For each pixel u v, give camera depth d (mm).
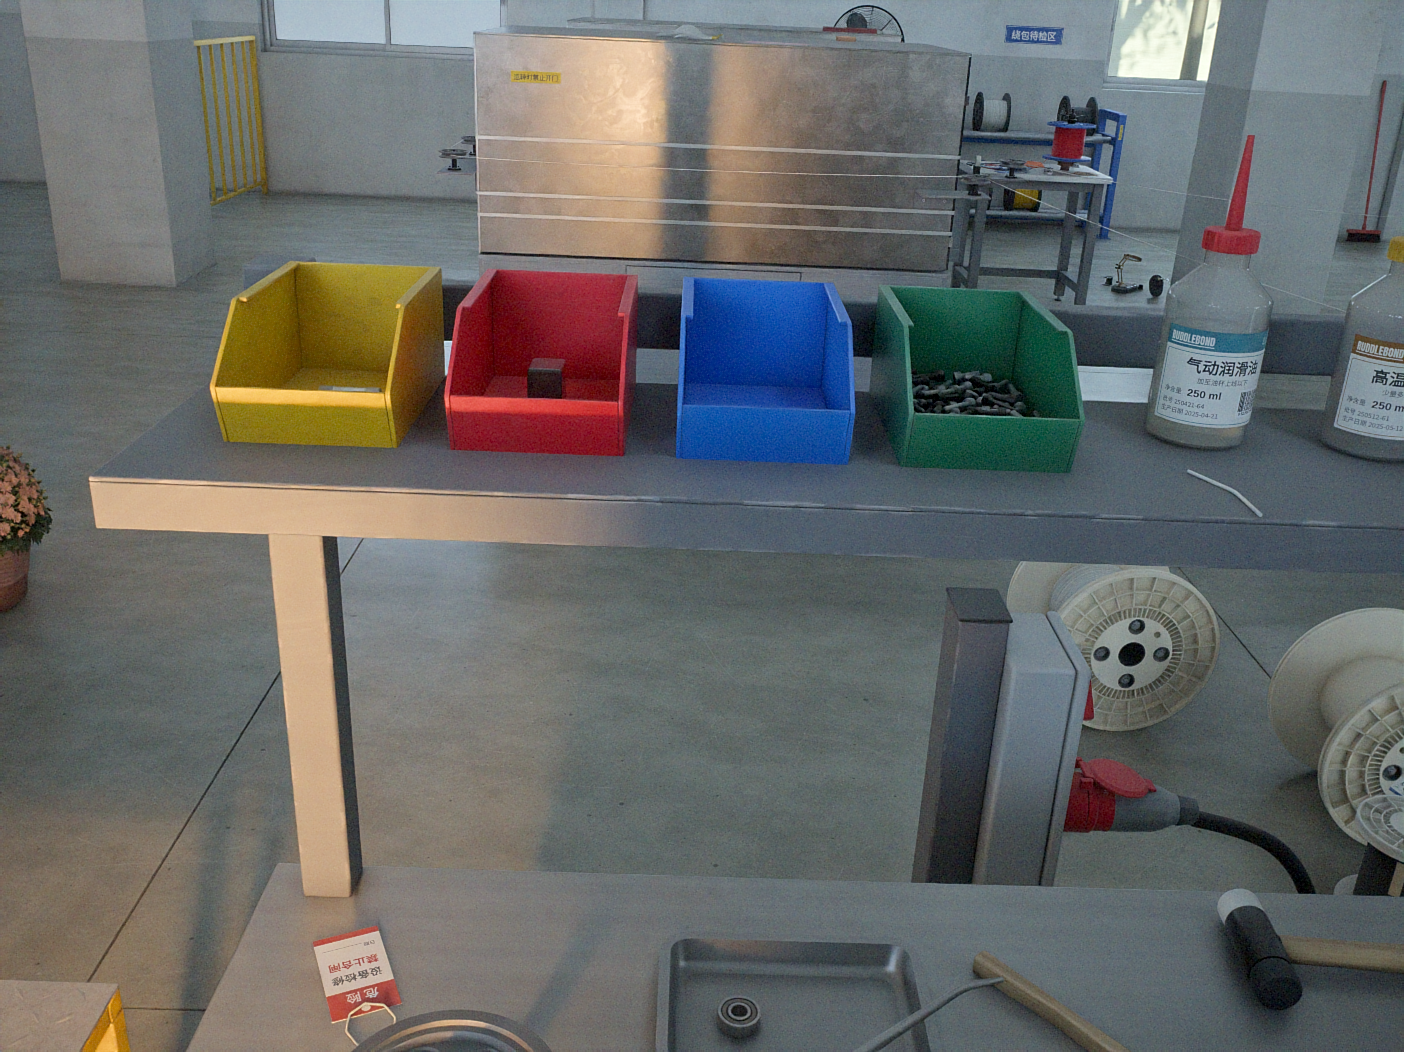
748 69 4077
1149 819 1584
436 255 7618
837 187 4221
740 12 9093
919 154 4179
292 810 2494
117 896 2240
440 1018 844
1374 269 8536
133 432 4487
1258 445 801
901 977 975
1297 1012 965
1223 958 1018
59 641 3077
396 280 838
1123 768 1613
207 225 6973
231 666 3002
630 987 961
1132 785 1579
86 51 6141
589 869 2366
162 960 2100
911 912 1054
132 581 3396
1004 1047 921
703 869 2380
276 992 941
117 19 6087
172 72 6428
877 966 985
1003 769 1504
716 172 4200
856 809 2577
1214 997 977
